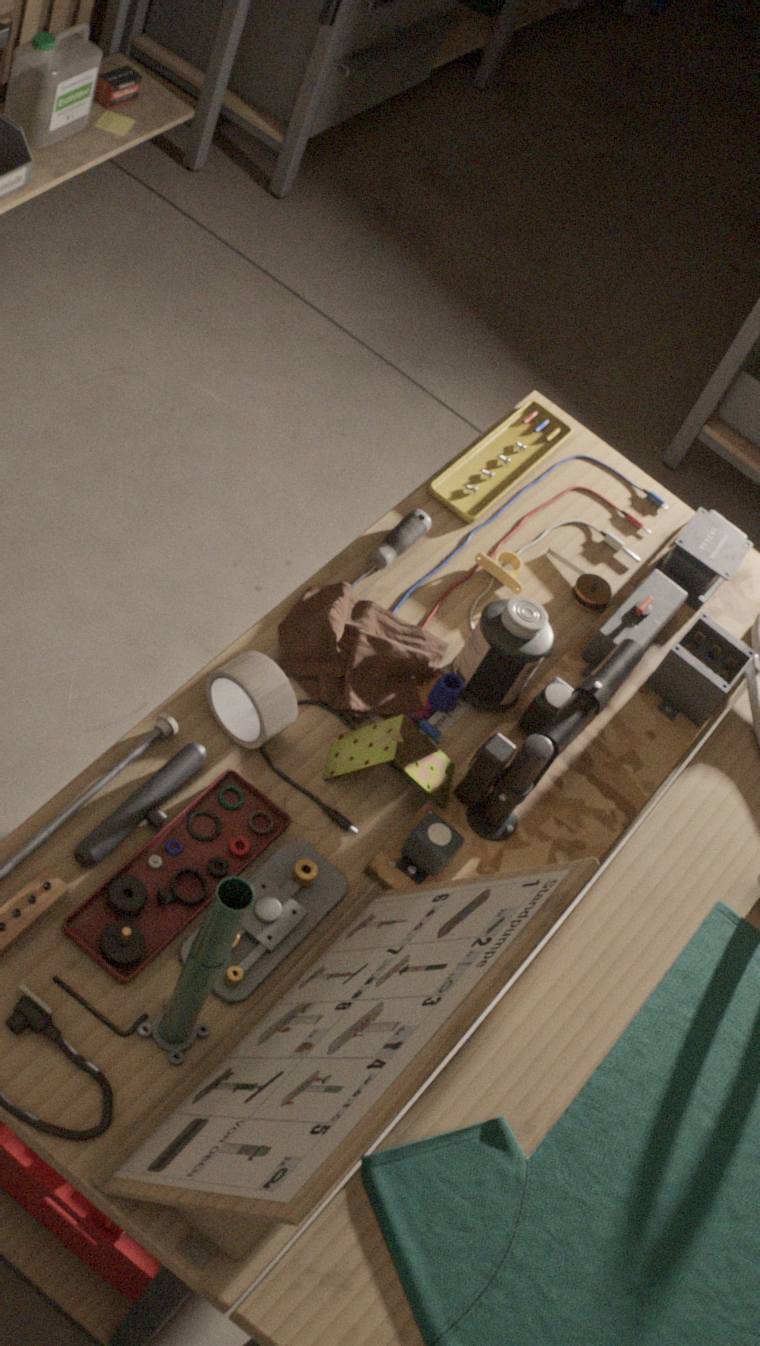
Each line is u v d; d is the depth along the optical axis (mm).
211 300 3376
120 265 3361
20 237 3327
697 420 3357
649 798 1838
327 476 3172
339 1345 1365
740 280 4018
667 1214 1530
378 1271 1419
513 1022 1617
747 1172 1583
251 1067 1433
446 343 3514
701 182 4252
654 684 1902
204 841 1632
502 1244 1465
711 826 1841
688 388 3680
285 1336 1356
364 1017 1389
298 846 1651
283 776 1705
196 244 3471
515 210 3897
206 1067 1475
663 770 1845
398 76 3678
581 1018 1642
